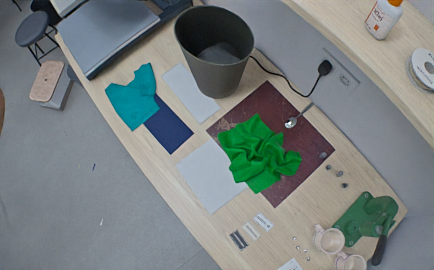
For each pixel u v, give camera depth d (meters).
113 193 1.752
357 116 0.854
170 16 1.127
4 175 1.811
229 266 0.873
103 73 1.099
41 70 1.834
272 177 0.949
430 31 0.397
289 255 0.875
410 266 0.667
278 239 0.892
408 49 0.385
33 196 1.758
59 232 1.681
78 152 1.842
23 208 1.732
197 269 1.602
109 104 1.056
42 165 1.824
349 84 0.764
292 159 0.938
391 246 0.875
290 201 0.927
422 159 0.684
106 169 1.800
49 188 1.773
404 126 0.678
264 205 0.927
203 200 0.939
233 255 0.883
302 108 1.020
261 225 0.907
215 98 1.033
